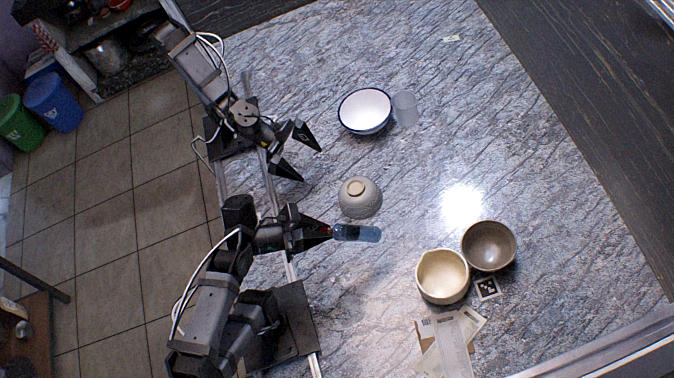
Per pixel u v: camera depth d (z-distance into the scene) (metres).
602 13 0.928
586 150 1.264
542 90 1.409
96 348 2.299
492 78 1.495
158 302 2.344
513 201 1.287
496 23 1.560
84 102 3.248
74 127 3.124
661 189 0.954
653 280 1.098
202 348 0.898
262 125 1.314
